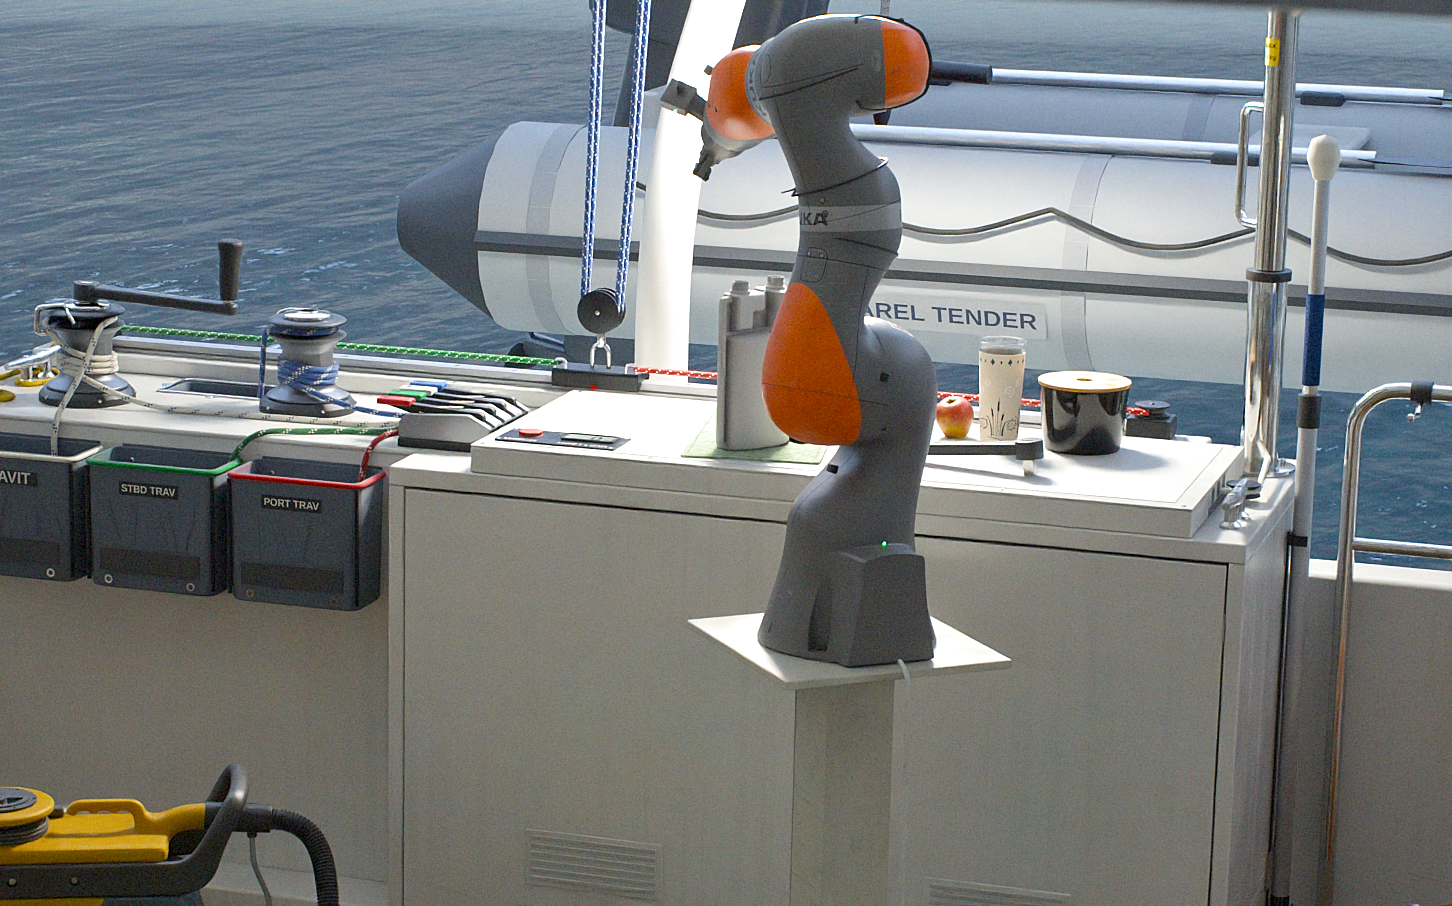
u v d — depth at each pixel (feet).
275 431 18.343
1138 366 21.524
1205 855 16.895
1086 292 21.234
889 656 15.499
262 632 18.569
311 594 18.028
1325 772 18.532
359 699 18.482
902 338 15.530
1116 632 16.802
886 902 16.087
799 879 16.151
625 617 17.522
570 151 22.317
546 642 17.673
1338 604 18.323
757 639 15.874
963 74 23.397
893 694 15.875
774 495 17.180
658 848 17.706
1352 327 20.830
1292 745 17.982
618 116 24.393
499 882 18.016
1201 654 16.703
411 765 18.029
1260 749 17.562
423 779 18.025
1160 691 16.797
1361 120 24.592
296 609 18.484
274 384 19.634
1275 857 18.130
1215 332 21.104
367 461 18.140
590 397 18.783
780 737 17.409
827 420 15.376
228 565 18.119
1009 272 21.299
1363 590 18.428
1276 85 17.631
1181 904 16.979
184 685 18.767
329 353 18.903
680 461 17.325
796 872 16.176
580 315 19.093
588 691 17.660
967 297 21.470
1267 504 17.360
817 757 15.883
